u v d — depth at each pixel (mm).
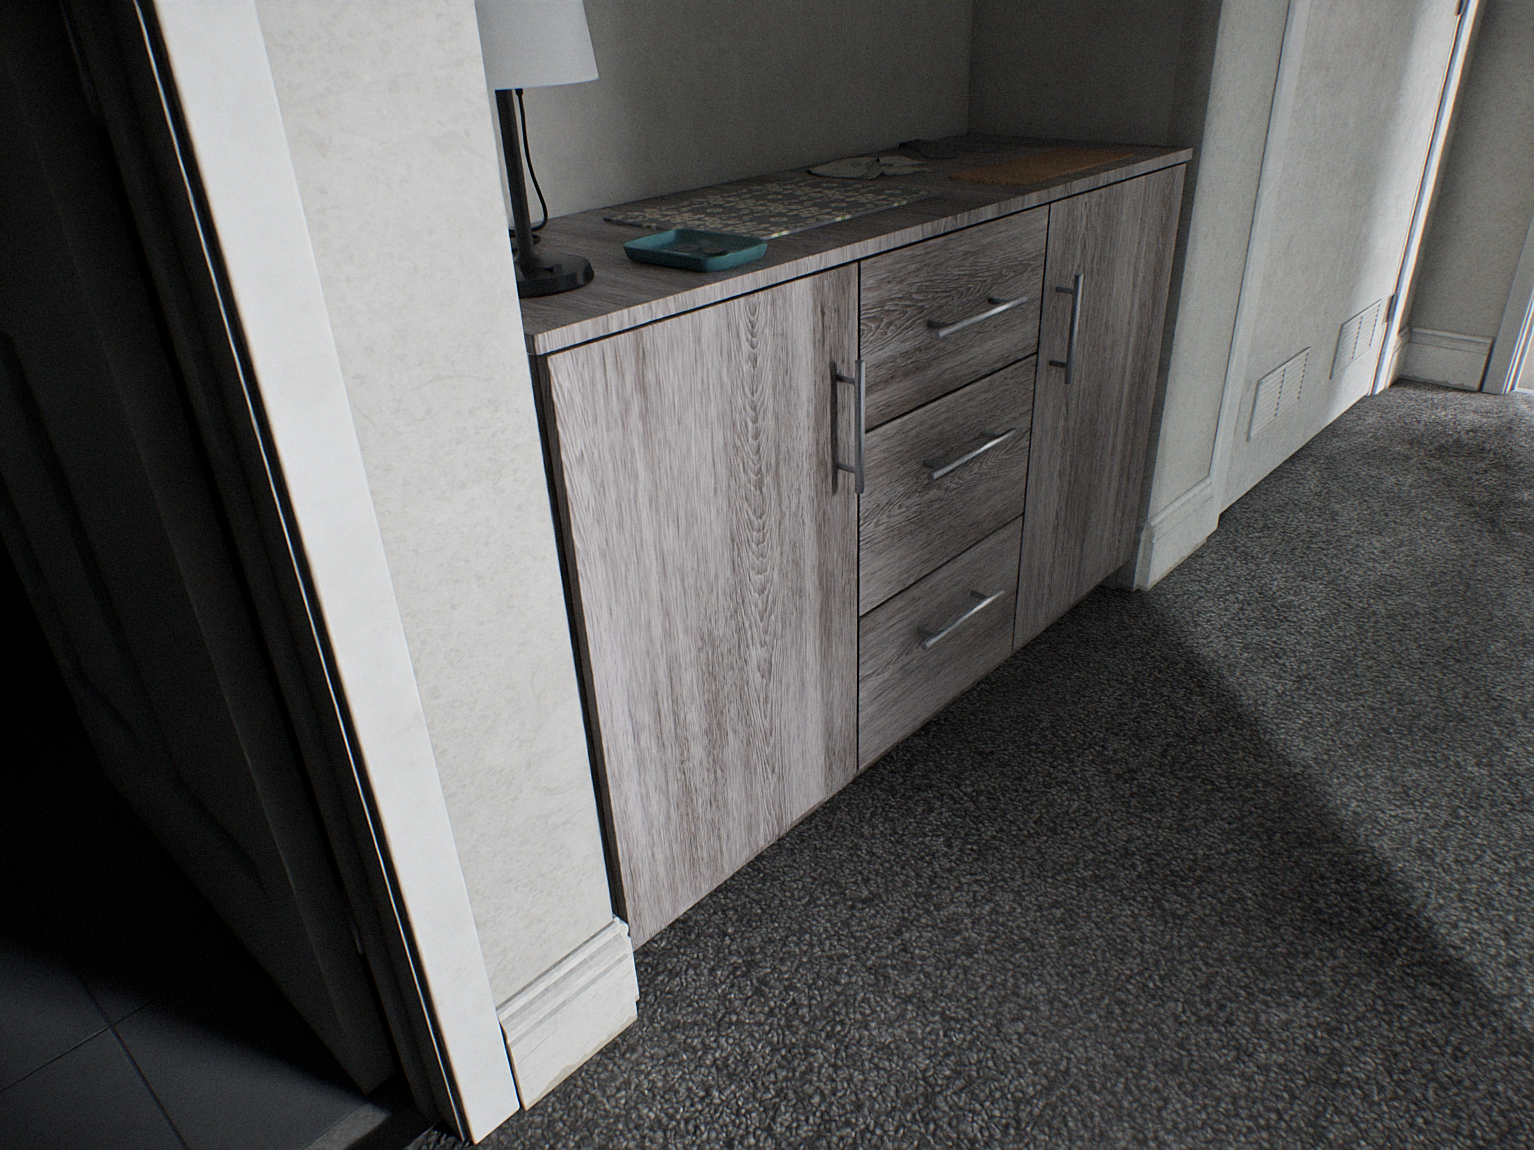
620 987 1222
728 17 1493
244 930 1323
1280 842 1476
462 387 851
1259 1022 1225
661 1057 1217
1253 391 2259
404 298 791
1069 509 1782
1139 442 1912
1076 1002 1260
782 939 1362
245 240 684
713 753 1264
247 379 726
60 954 1379
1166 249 1749
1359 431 2761
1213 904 1384
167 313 740
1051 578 1814
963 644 1650
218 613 888
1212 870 1436
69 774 1709
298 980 1194
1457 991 1249
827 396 1213
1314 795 1557
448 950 1012
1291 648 1895
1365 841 1471
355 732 864
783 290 1105
